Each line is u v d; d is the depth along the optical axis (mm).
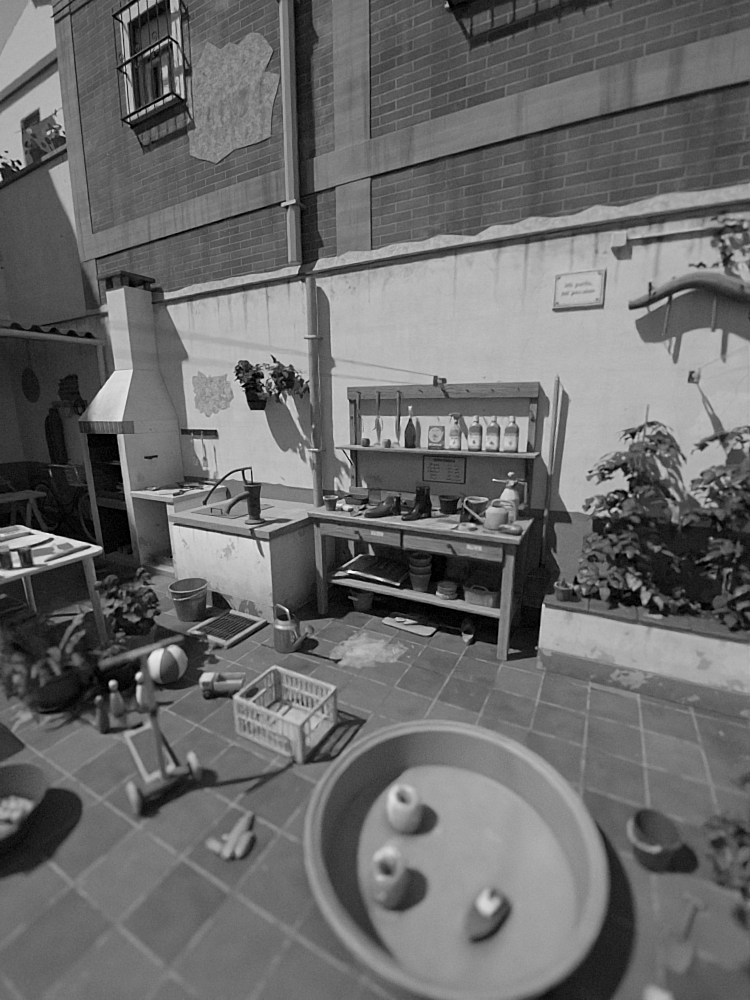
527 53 2496
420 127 2852
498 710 2274
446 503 3033
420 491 2898
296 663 2712
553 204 2604
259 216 3591
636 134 2344
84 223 4635
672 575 2671
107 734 2107
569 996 1130
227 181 3669
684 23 2146
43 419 5749
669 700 2315
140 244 4300
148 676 1653
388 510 3000
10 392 5970
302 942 1267
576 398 2724
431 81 2770
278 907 1361
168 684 2502
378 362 3307
